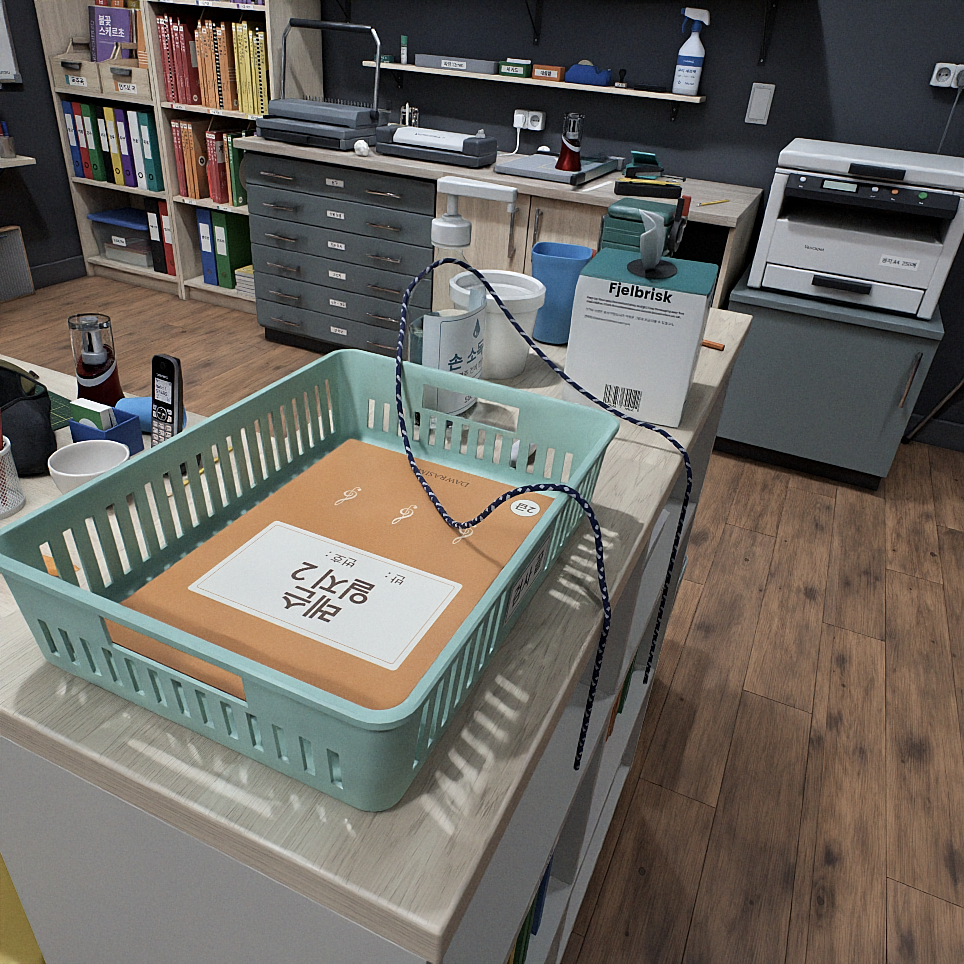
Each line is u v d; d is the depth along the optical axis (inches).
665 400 27.22
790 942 47.73
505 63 109.25
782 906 49.69
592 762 32.63
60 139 136.74
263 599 17.36
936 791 58.42
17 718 14.70
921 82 93.51
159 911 16.11
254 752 13.89
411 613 17.32
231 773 13.94
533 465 24.55
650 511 22.69
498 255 102.43
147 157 131.32
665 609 47.69
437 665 12.53
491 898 23.03
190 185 130.57
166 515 18.45
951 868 52.93
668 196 93.73
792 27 96.37
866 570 82.82
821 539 87.43
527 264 101.31
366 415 24.59
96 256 148.01
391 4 115.34
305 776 13.54
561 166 100.09
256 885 13.69
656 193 93.47
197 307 138.03
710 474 98.66
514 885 23.43
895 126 96.51
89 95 129.47
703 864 51.95
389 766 12.56
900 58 93.32
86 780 14.65
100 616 13.72
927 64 92.51
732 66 100.86
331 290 116.01
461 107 117.84
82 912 18.12
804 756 60.38
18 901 33.71
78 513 16.15
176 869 14.81
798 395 94.36
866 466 94.77
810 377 92.83
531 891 23.30
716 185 105.25
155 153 131.17
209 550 18.76
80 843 16.25
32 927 20.25
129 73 124.24
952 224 82.11
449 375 22.85
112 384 52.57
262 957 14.97
